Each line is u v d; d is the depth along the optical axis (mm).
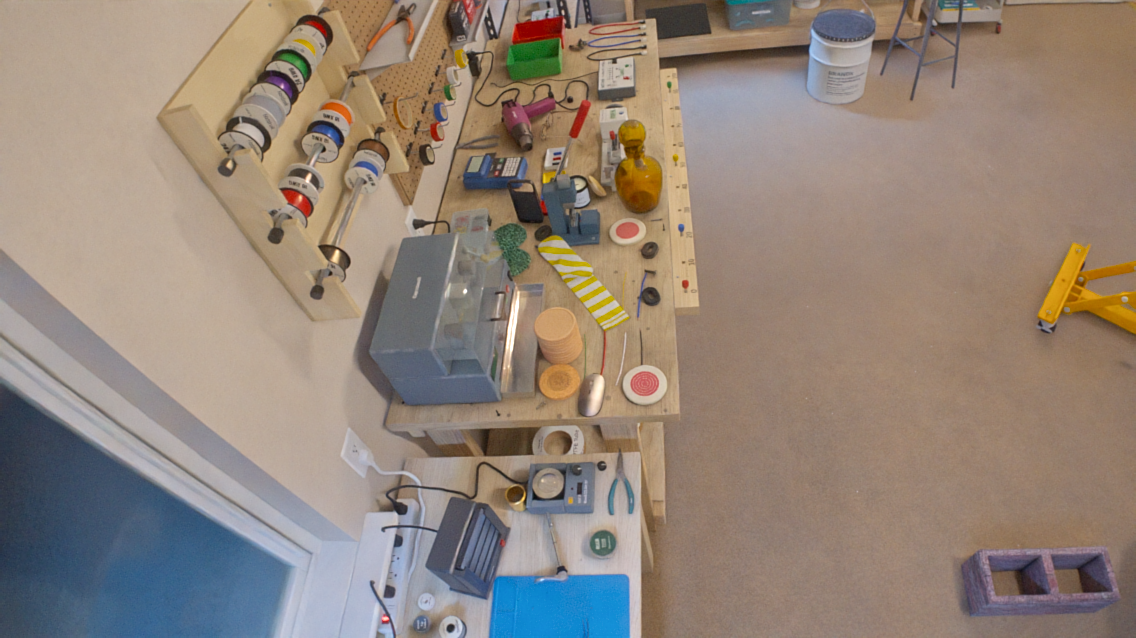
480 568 1327
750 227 2913
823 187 2992
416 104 1771
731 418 2358
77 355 792
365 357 1463
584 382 1468
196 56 935
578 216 1765
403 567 1399
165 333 865
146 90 833
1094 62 3282
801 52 3710
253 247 1076
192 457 1014
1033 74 3283
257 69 1075
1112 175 2748
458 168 2059
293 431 1165
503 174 1922
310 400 1229
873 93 3370
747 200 3020
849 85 3254
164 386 858
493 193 1951
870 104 3316
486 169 1957
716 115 3455
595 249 1735
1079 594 1634
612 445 1628
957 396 2246
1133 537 1829
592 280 1667
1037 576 1736
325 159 1199
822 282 2658
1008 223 2680
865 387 2336
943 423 2196
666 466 2290
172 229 886
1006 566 1822
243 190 967
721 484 2214
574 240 1752
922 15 3790
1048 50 3402
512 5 2904
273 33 1122
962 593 1853
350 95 1322
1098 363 2210
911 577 1914
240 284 1038
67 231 706
